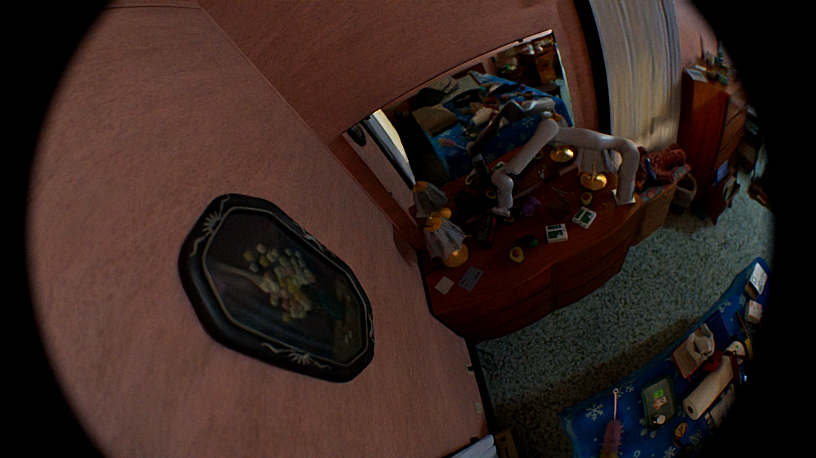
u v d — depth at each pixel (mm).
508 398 1281
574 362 1180
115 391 94
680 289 900
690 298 806
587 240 913
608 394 621
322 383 406
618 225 844
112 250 164
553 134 793
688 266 914
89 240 131
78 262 108
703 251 844
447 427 712
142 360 151
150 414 120
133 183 218
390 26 670
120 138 196
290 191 632
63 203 92
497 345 1576
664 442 270
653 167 916
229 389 243
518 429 1094
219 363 254
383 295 841
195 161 357
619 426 446
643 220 1111
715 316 372
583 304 1375
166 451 104
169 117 308
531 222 1155
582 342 1227
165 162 287
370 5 601
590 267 1055
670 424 303
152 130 265
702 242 876
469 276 1175
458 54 766
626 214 840
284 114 783
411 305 1022
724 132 456
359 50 725
